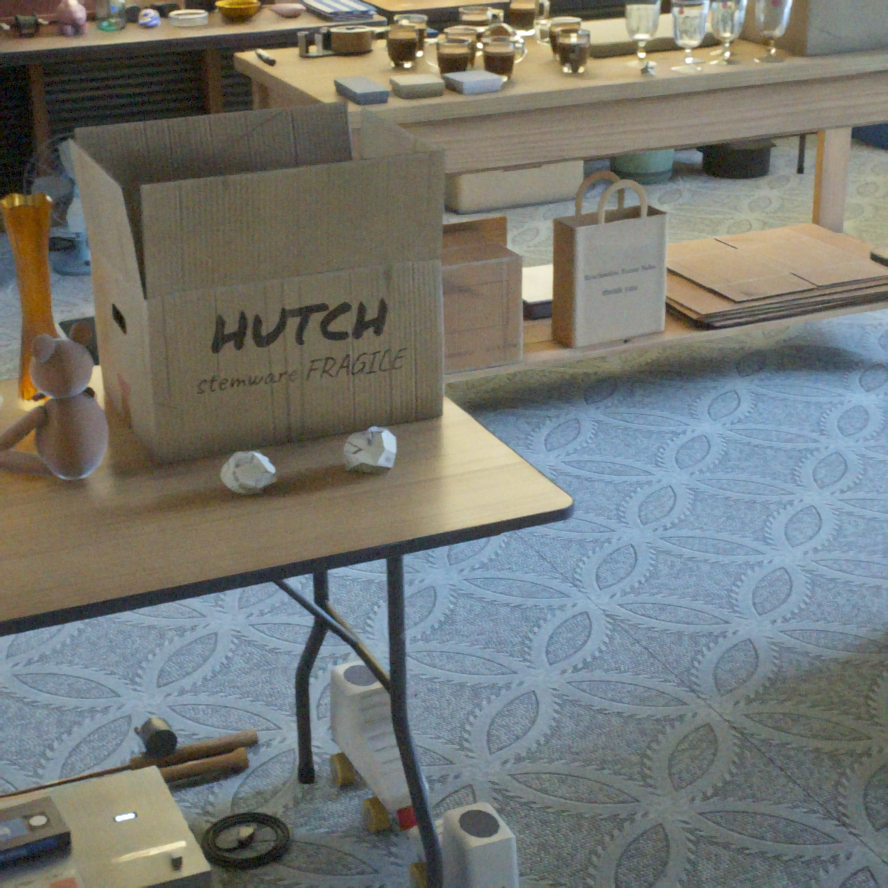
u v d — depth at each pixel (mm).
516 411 4522
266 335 2343
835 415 4467
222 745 3061
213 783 2989
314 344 2374
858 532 3845
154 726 3001
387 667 3338
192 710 3206
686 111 4159
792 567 3696
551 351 4339
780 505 3978
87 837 2664
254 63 4292
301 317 2353
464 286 4138
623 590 3611
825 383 4675
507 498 2239
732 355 4882
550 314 4561
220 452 2375
